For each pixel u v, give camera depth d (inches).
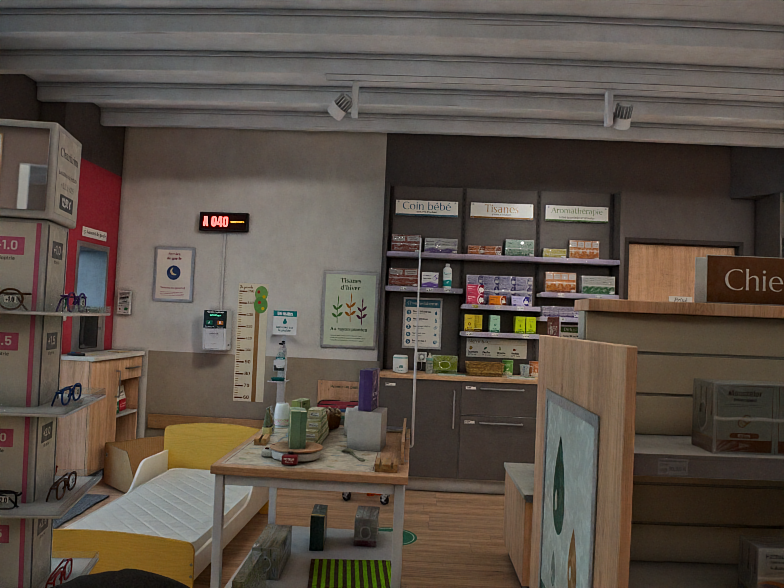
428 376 197.27
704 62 150.27
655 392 52.52
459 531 161.52
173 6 134.13
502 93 176.82
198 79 177.20
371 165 219.50
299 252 219.24
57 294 55.49
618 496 40.03
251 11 134.07
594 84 153.35
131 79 178.75
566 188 216.43
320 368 217.24
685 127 197.22
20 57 159.60
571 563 50.34
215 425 170.70
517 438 195.78
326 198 219.66
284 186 220.44
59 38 151.90
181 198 221.76
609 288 205.72
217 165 221.73
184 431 171.25
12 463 51.01
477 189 216.47
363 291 217.20
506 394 196.49
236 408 217.83
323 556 111.24
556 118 198.13
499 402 196.47
